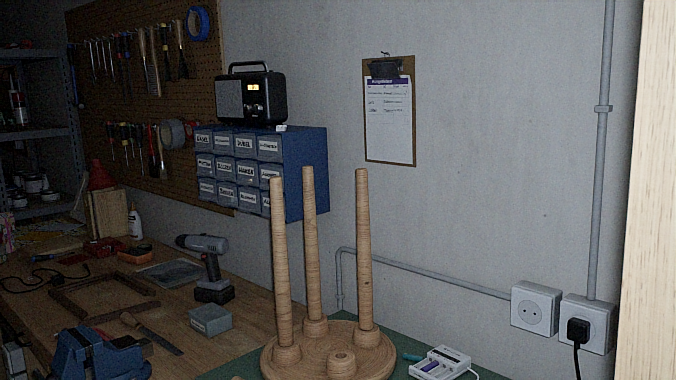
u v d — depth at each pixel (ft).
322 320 4.211
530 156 3.379
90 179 6.836
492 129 3.542
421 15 3.797
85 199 7.885
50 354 4.570
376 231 4.507
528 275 3.535
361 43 4.262
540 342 3.556
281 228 3.642
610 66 2.905
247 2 5.272
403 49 3.966
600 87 2.947
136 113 7.474
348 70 4.420
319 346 4.039
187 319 5.107
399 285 4.419
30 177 10.326
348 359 3.615
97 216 7.776
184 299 5.582
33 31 10.582
